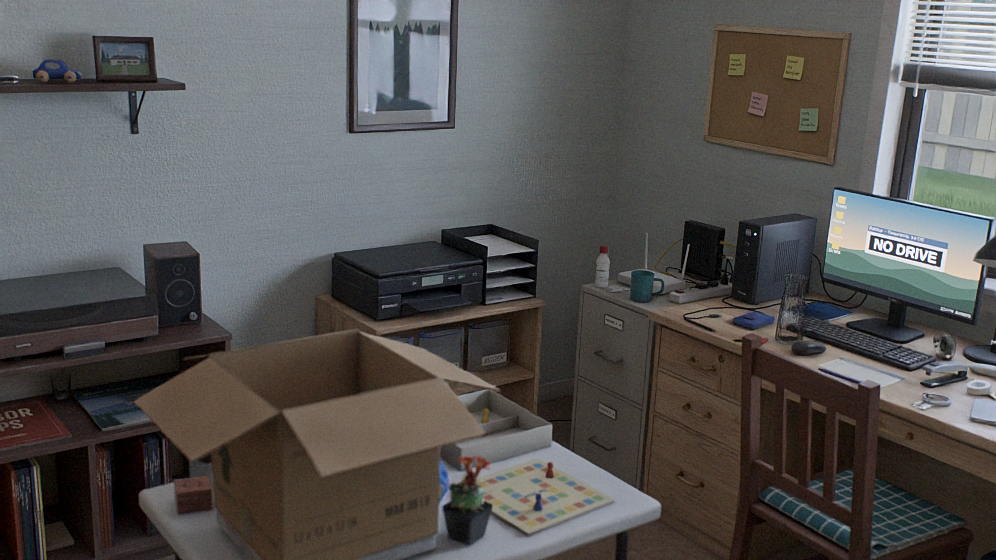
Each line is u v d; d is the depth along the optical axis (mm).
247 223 3563
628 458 3671
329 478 1724
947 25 3250
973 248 3033
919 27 3376
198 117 3373
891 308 3307
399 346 2030
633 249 4473
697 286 3642
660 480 3508
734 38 3870
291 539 1710
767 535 3336
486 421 2477
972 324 3067
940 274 3127
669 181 4248
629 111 4386
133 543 3170
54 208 3182
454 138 3974
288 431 1656
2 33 2984
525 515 2043
